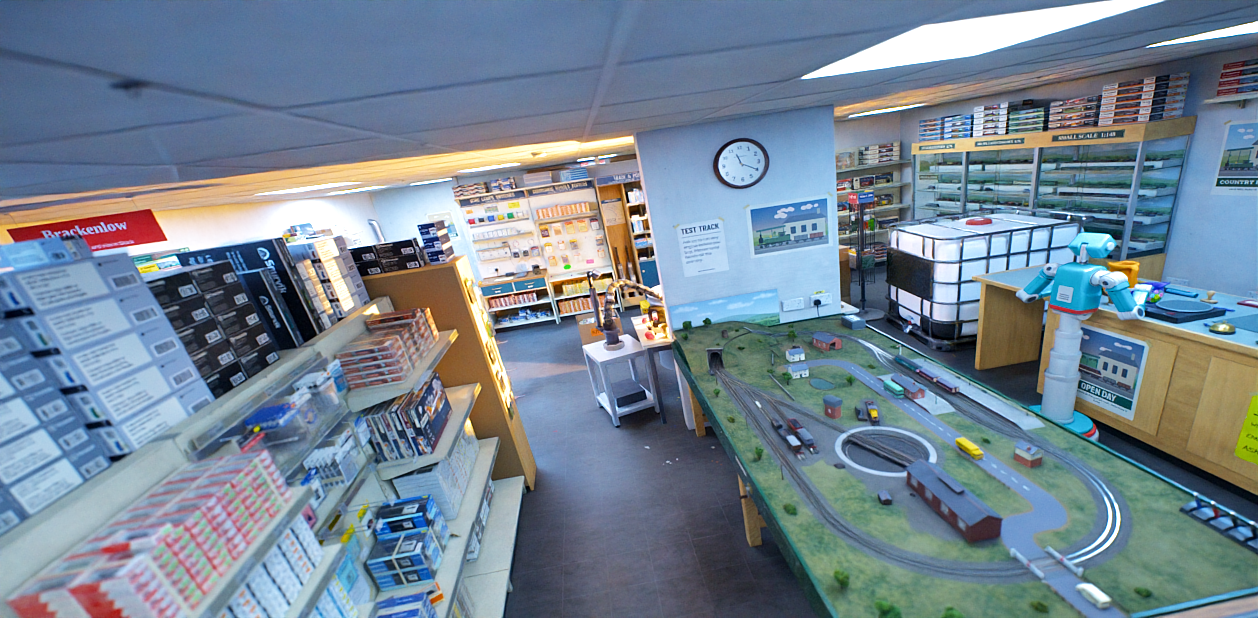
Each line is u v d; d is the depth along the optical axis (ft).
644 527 9.141
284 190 12.006
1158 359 8.483
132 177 5.048
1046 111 14.781
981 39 4.119
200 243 14.182
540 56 2.517
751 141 9.751
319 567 4.391
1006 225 13.875
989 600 4.239
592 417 13.501
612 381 15.591
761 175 10.018
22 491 3.319
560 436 12.761
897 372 8.387
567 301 22.604
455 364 9.461
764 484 6.103
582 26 2.106
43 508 3.412
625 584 7.957
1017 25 3.687
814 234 10.740
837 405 7.198
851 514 5.418
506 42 2.173
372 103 3.089
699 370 9.543
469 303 9.063
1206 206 12.447
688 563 8.187
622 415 12.727
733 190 10.193
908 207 23.742
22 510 3.296
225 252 6.276
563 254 22.701
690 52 2.956
